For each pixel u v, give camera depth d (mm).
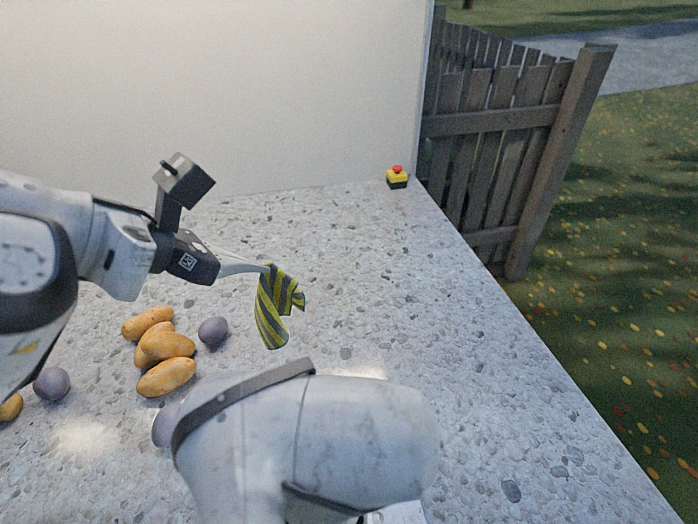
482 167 1792
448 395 749
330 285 1005
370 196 1377
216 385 339
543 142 1773
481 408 726
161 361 823
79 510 604
